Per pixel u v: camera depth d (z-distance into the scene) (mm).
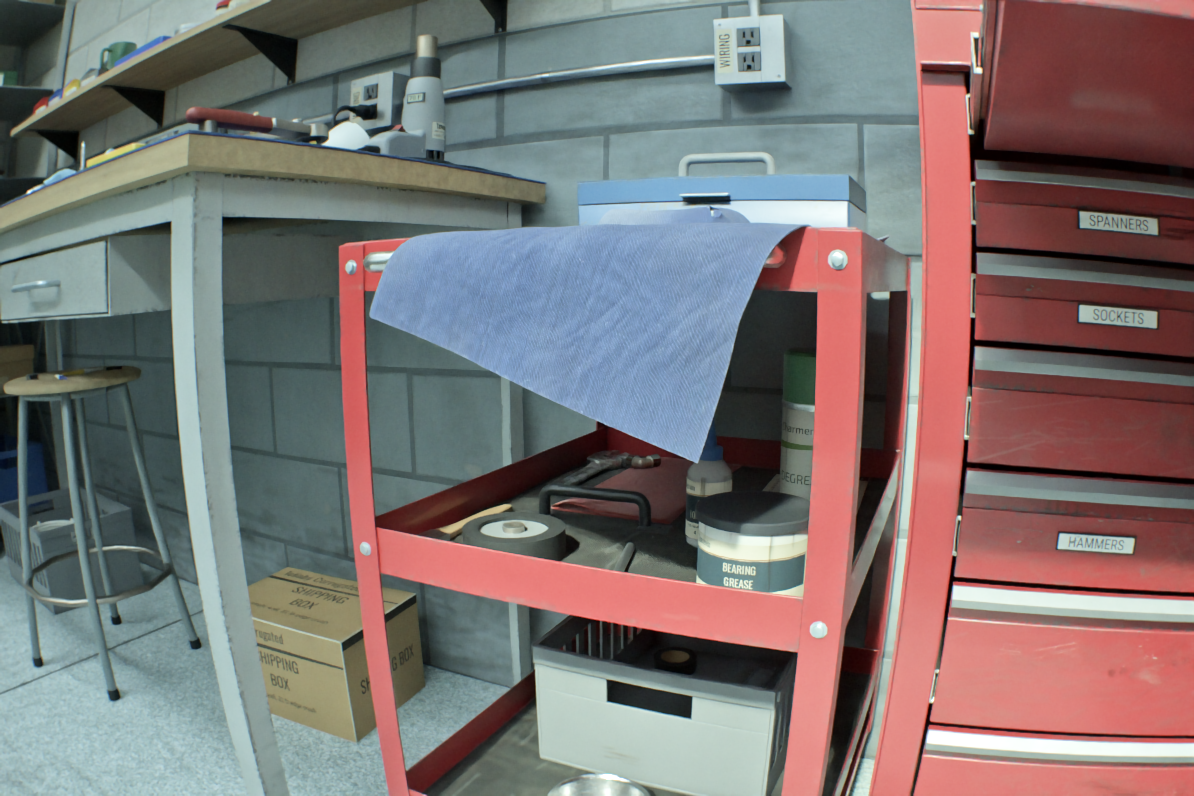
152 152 665
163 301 875
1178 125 368
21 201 822
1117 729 573
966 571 622
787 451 754
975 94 457
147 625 1602
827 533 540
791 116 1095
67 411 1221
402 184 942
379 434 1501
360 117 1317
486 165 1317
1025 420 585
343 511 1578
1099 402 555
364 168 874
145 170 673
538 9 1231
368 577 728
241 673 774
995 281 581
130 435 1400
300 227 1455
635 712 839
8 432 2295
